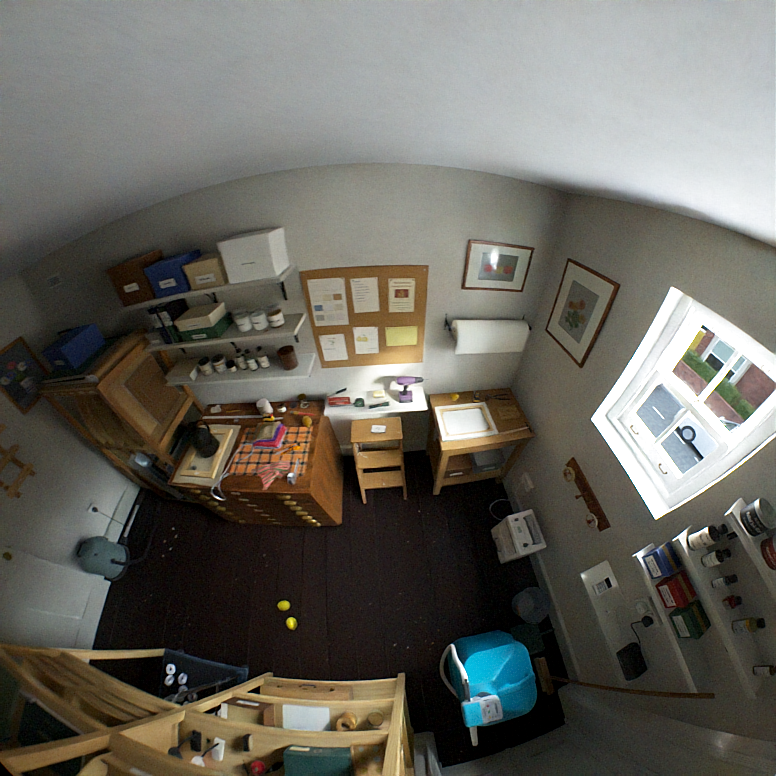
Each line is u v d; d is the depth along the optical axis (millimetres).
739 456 448
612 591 755
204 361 1191
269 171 769
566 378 1328
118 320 941
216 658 723
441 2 67
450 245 1208
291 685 684
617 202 779
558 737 473
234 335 1092
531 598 1349
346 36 100
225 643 831
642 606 571
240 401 1643
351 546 1642
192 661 590
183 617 848
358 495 2006
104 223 556
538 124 283
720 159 136
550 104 203
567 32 74
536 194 1060
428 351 1657
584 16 54
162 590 925
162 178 368
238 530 1542
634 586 683
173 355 1242
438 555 1647
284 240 1006
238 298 1146
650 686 368
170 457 1123
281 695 585
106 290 796
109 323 923
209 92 125
